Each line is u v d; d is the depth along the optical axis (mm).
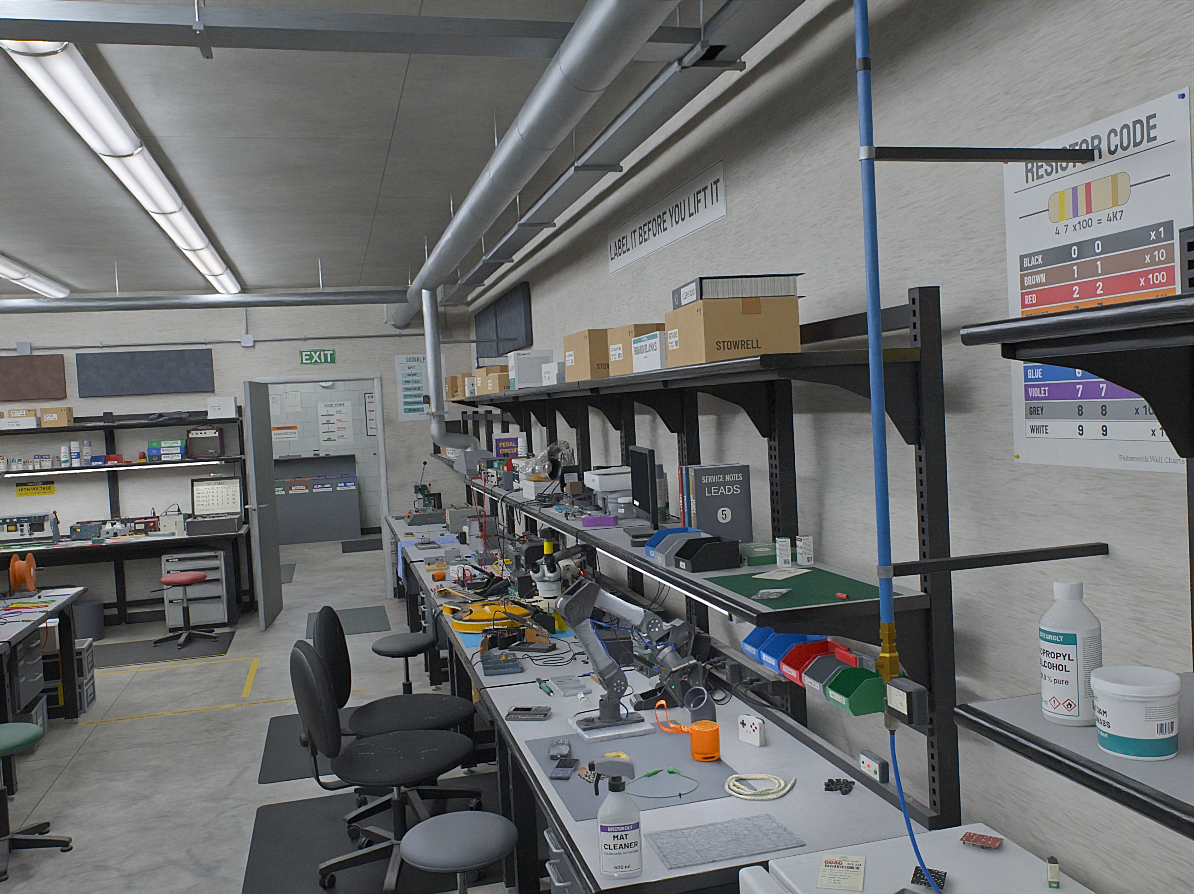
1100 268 1820
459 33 2673
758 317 2459
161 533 8572
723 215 3485
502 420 7395
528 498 4890
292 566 11997
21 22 2437
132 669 7341
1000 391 2114
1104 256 1809
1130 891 1846
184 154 4512
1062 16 1875
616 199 4724
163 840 4286
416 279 6941
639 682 3442
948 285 2267
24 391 8741
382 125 4225
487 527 6824
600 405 4344
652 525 3351
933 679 2171
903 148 1721
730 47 2880
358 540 14143
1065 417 1930
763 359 2051
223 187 5187
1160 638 1741
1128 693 1164
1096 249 1826
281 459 14311
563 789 2518
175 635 8089
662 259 4144
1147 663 1773
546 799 2467
